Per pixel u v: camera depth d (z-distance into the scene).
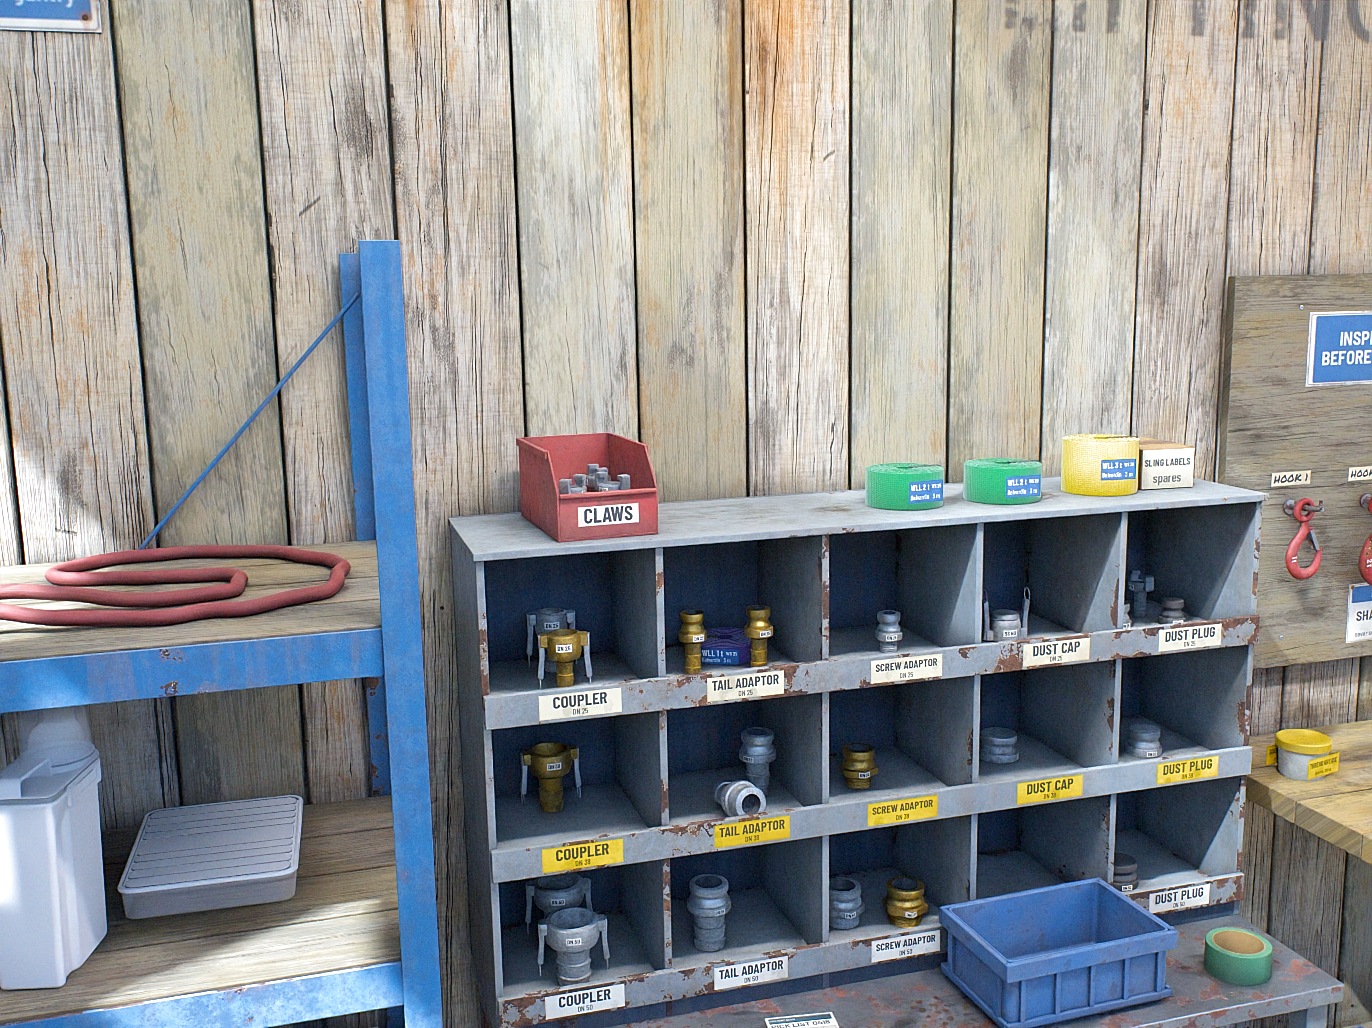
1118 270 2.397
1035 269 2.349
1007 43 2.265
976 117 2.270
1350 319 2.517
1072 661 2.115
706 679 1.938
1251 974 2.077
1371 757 2.494
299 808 1.970
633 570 2.030
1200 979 2.102
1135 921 2.094
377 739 2.119
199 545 1.948
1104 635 2.124
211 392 1.988
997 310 2.340
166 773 2.059
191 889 1.812
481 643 1.845
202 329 1.970
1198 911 2.286
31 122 1.862
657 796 1.980
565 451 2.103
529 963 2.102
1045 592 2.344
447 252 2.053
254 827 1.907
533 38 2.039
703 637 2.029
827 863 2.059
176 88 1.908
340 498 2.067
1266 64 2.416
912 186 2.257
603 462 2.127
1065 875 2.343
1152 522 2.454
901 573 2.310
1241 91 2.410
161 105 1.906
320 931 1.687
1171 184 2.399
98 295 1.922
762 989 2.063
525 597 2.150
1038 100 2.298
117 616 1.549
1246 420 2.487
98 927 1.657
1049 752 2.341
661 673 1.929
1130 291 2.411
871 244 2.252
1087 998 1.987
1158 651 2.159
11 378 1.907
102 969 1.602
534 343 2.115
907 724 2.327
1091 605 2.210
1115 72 2.332
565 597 2.169
